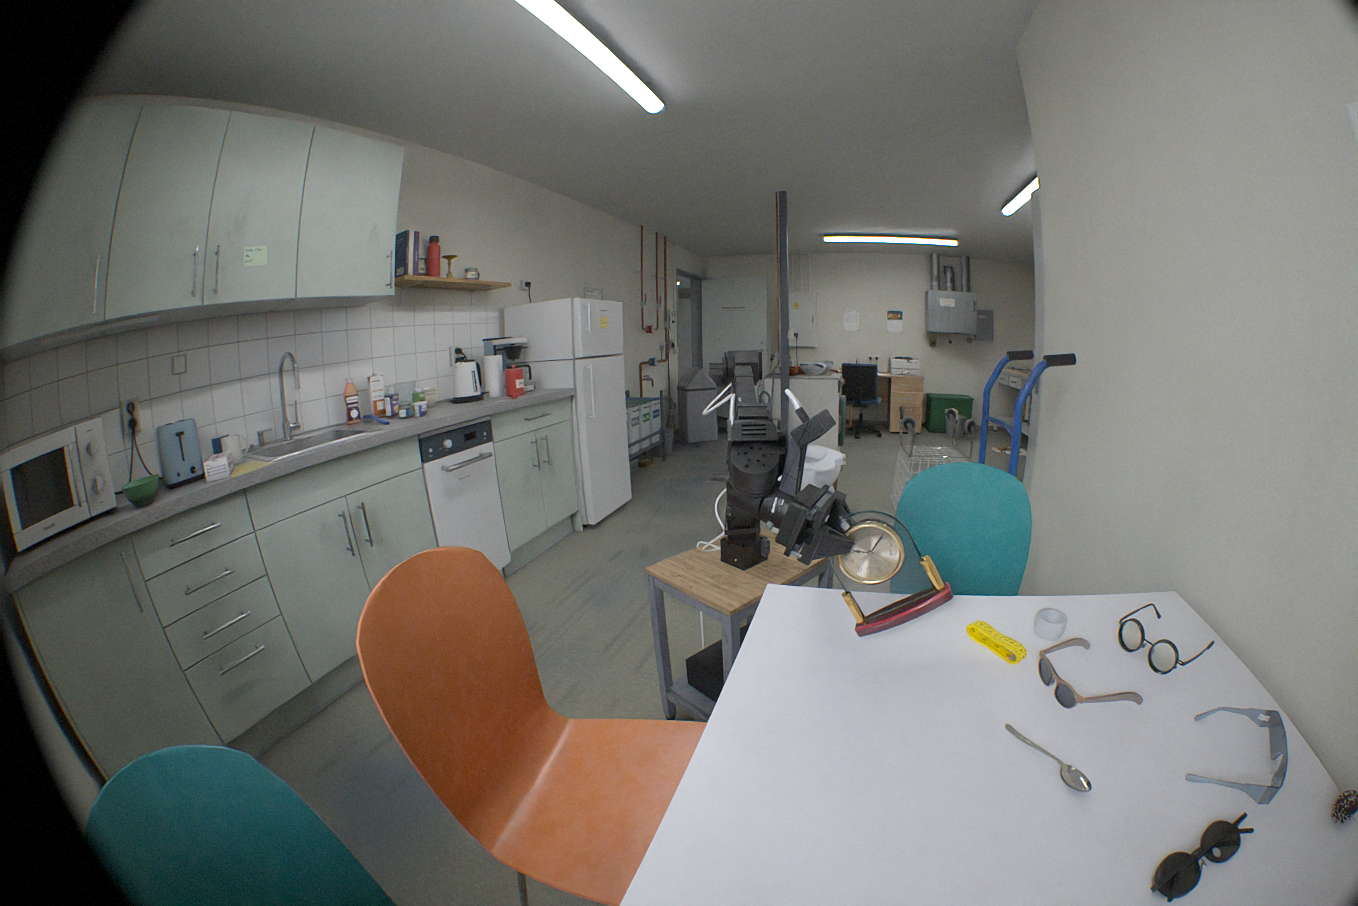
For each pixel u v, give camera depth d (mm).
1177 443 693
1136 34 485
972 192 3074
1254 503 449
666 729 806
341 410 1692
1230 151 376
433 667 557
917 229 4496
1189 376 643
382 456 1460
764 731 474
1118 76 630
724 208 4000
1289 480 367
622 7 1104
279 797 220
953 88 1607
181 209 567
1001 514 1066
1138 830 243
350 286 1402
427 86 1303
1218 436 556
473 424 1961
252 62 567
